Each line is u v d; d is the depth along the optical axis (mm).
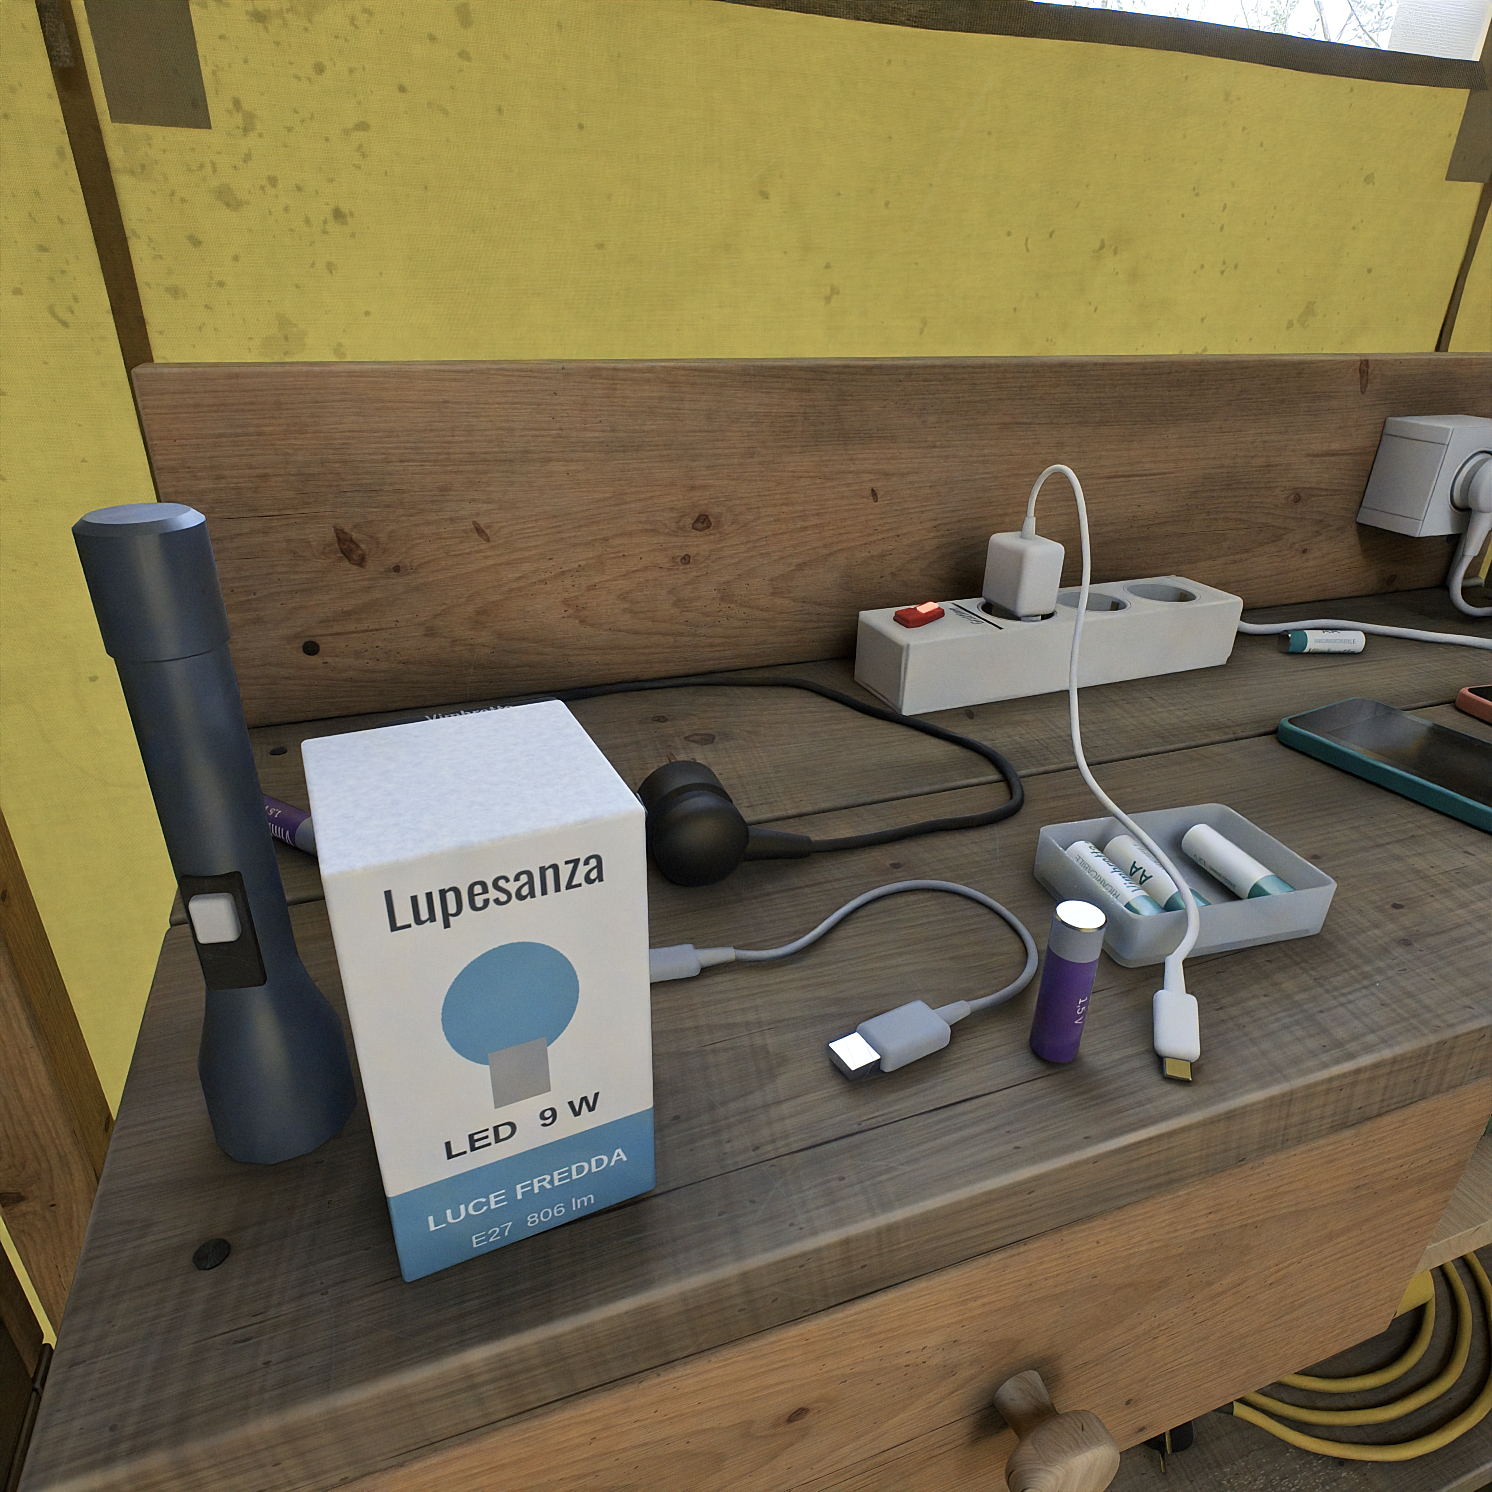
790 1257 233
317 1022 250
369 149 474
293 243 478
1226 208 650
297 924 343
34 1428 195
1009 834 408
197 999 307
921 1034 287
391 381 442
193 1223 236
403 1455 214
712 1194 246
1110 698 543
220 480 434
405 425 451
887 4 519
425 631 494
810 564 555
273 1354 208
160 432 419
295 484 446
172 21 423
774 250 560
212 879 220
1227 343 693
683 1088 278
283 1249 230
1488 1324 713
